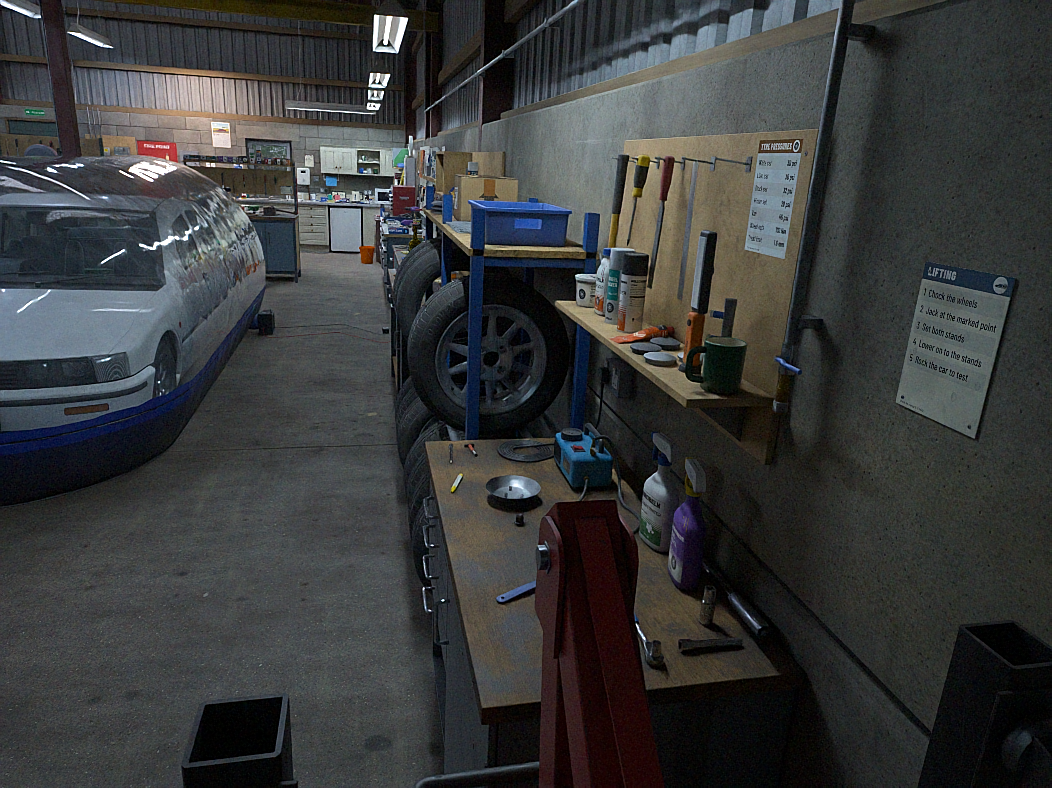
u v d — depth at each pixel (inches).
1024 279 34.41
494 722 47.43
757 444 56.55
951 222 38.60
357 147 520.98
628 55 108.81
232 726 20.40
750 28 73.30
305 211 517.08
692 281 67.31
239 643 106.24
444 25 340.68
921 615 41.15
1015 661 25.74
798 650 53.00
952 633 39.00
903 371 42.07
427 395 102.42
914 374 41.23
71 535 132.98
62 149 319.00
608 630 27.21
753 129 57.92
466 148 218.50
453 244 140.65
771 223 54.10
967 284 37.54
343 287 395.41
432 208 143.58
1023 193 34.40
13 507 141.98
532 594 59.56
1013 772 23.48
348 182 538.40
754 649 54.15
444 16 340.03
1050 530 33.33
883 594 44.15
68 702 93.58
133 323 166.53
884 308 43.64
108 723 90.52
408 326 134.18
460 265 133.01
